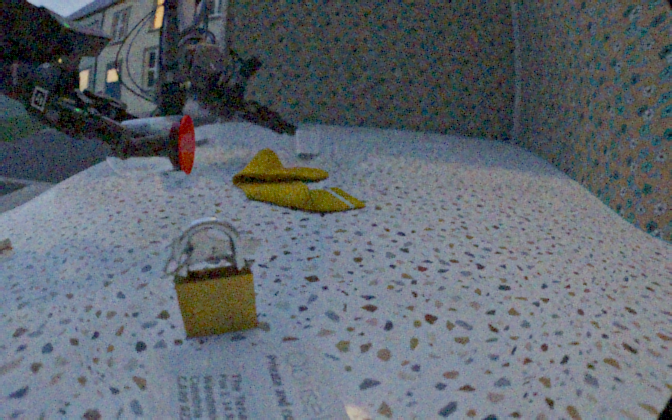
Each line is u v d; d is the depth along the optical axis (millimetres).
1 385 124
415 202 480
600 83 495
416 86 1132
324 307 252
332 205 443
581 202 518
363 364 196
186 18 614
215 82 568
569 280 271
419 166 686
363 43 1109
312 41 1132
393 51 1102
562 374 155
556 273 288
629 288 233
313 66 1162
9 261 240
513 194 538
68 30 205
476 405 153
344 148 826
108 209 412
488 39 1021
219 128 1115
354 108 1192
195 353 193
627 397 130
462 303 255
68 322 186
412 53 1094
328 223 401
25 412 113
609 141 488
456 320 235
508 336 211
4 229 308
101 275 262
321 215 424
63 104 225
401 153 801
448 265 314
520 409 138
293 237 364
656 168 359
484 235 379
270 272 296
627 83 414
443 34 1049
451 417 148
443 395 167
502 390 160
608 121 484
